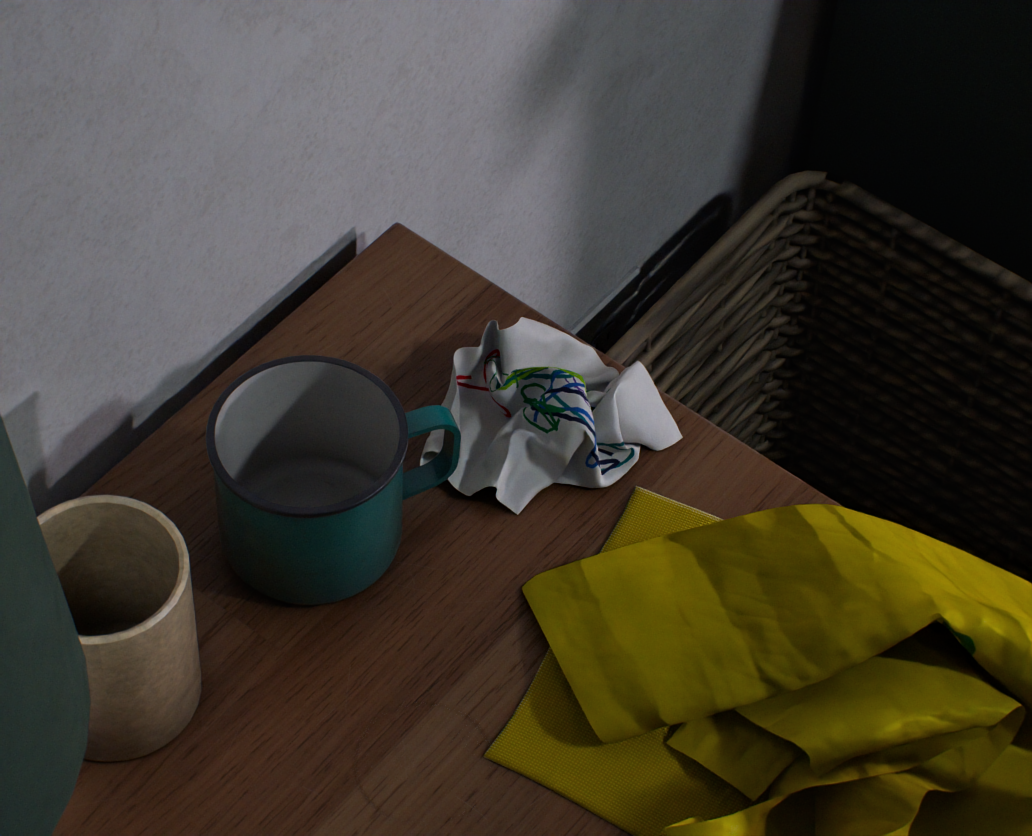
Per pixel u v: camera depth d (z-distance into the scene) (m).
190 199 1.214
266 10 1.179
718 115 1.697
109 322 1.215
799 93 1.797
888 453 1.846
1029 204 1.716
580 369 1.304
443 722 1.178
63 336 1.189
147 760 1.160
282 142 1.255
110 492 1.247
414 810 1.150
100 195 1.150
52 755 0.909
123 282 1.206
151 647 1.096
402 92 1.326
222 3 1.147
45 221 1.127
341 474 1.256
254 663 1.193
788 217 1.741
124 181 1.160
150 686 1.118
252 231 1.278
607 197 1.620
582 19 1.452
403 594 1.219
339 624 1.207
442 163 1.407
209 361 1.314
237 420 1.204
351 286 1.331
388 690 1.187
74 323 1.191
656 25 1.539
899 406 1.807
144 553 1.148
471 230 1.483
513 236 1.536
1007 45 1.638
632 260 1.712
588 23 1.461
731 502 1.259
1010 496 1.790
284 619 1.208
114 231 1.176
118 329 1.225
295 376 1.204
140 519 1.127
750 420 1.869
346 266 1.340
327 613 1.211
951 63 1.680
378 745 1.169
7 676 0.855
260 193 1.264
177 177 1.194
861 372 1.814
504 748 1.169
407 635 1.205
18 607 0.854
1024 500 1.787
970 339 1.724
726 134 1.727
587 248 1.638
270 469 1.252
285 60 1.216
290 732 1.172
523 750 1.169
